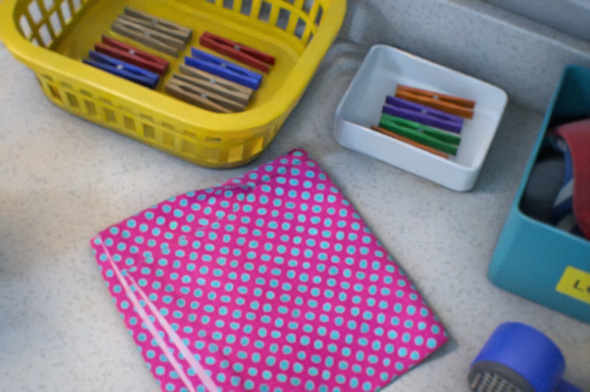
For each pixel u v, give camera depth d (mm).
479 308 777
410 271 793
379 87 902
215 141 798
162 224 792
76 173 830
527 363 682
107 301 761
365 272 773
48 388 714
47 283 766
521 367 680
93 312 754
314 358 731
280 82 897
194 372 719
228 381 715
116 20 917
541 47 839
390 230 815
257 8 914
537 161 797
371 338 745
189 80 880
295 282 765
